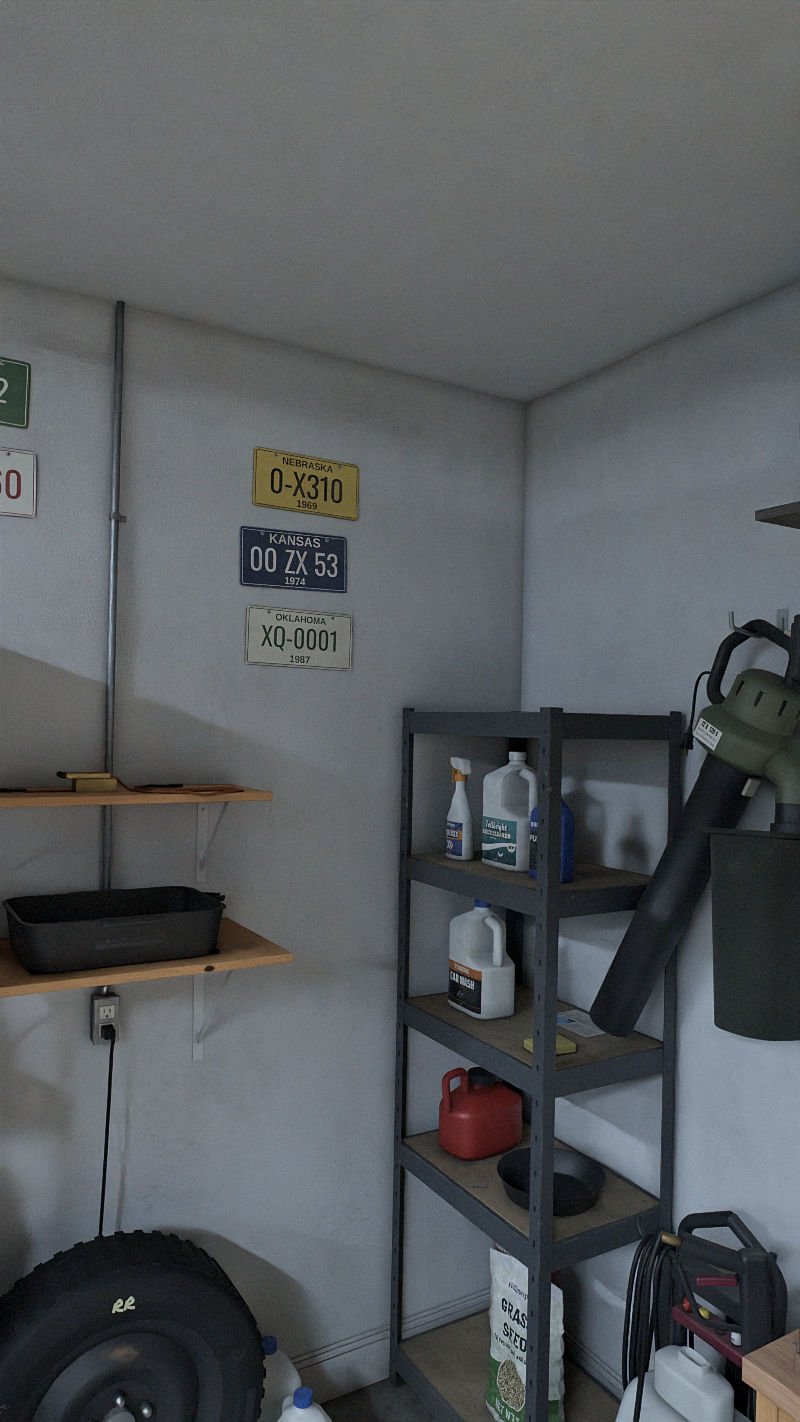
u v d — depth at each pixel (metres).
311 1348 2.421
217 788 2.068
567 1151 2.347
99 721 2.143
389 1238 2.540
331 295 2.094
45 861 2.083
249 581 2.325
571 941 2.549
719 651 2.017
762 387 2.049
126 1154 2.176
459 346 2.365
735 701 1.880
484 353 2.406
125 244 1.882
